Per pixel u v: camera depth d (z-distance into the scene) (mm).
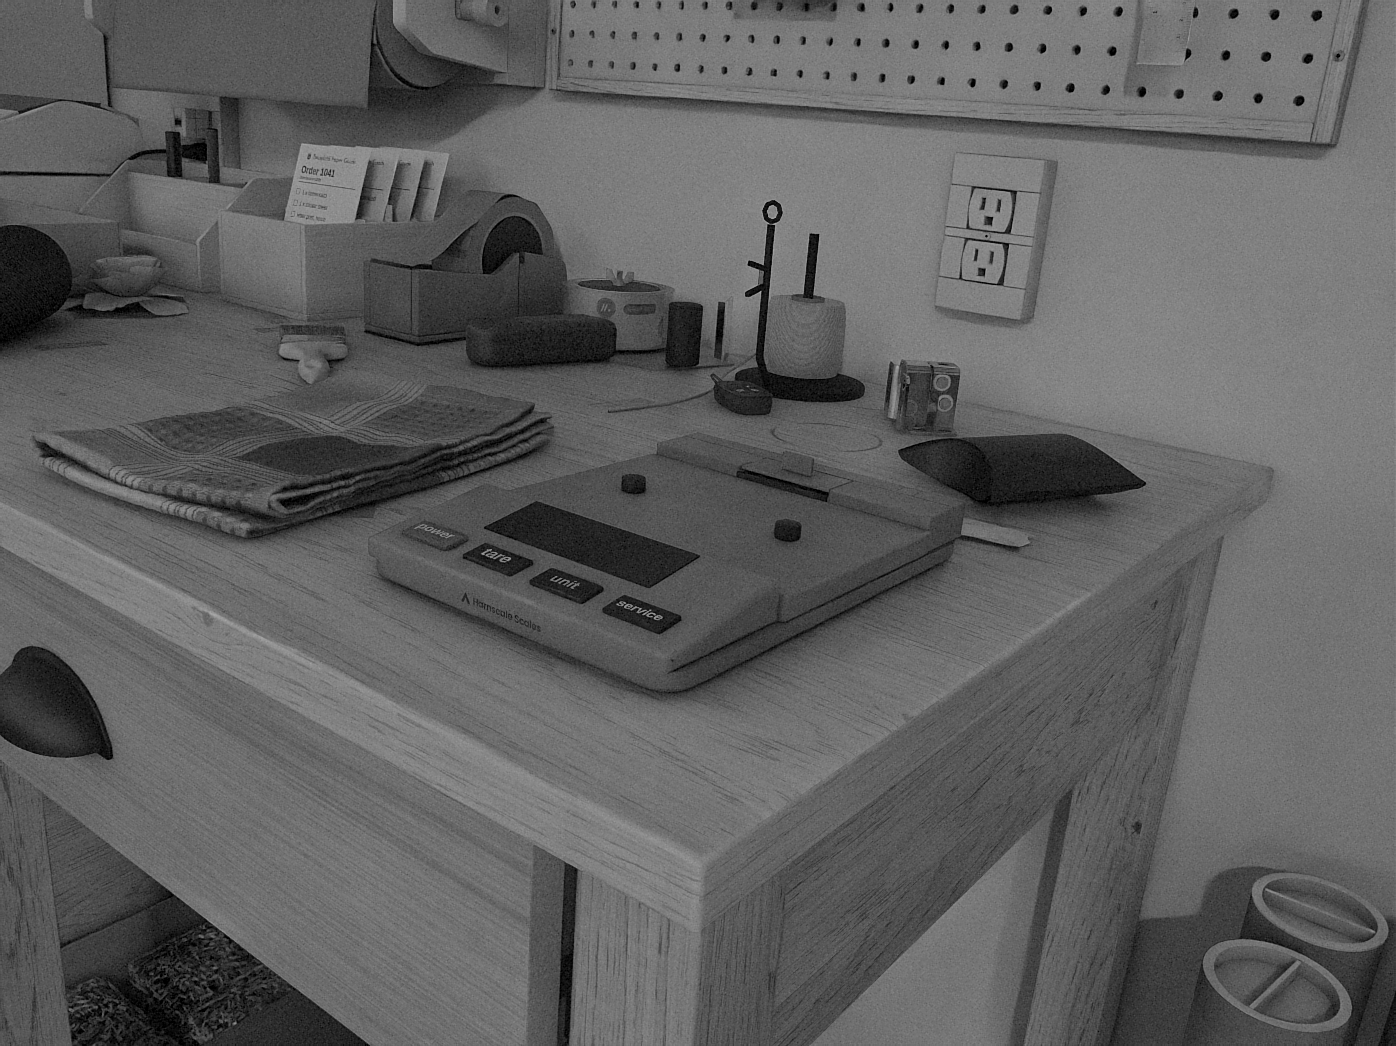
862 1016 1186
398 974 475
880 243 1000
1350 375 808
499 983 435
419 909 456
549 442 761
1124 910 909
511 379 926
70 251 1108
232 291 1154
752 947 428
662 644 432
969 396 980
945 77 913
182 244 1202
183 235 1307
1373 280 788
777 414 880
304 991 524
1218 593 892
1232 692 901
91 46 1619
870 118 982
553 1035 446
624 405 871
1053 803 726
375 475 617
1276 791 896
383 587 518
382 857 464
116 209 1347
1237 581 882
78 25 1599
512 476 686
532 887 413
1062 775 727
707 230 1103
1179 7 760
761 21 998
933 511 578
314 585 514
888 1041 1172
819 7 964
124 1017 1163
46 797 1158
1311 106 769
